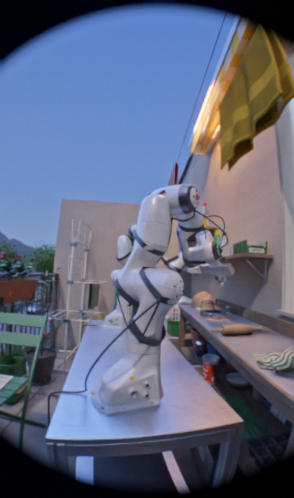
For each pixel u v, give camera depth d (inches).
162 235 25.78
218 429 18.80
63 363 88.71
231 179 66.59
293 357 19.71
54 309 102.79
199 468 36.17
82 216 111.13
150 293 23.01
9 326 64.44
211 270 47.71
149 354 23.56
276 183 42.46
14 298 56.45
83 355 35.05
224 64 48.22
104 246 110.32
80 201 111.94
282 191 41.26
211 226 84.20
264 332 36.36
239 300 56.36
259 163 49.54
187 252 40.58
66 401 21.40
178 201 28.19
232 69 54.28
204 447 35.59
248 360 23.66
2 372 53.90
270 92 17.35
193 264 41.59
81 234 110.03
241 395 37.17
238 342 30.64
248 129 22.67
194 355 57.92
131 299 25.60
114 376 22.42
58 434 16.09
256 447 21.31
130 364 23.17
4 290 51.25
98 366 31.31
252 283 50.24
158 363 24.33
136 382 22.10
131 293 25.19
